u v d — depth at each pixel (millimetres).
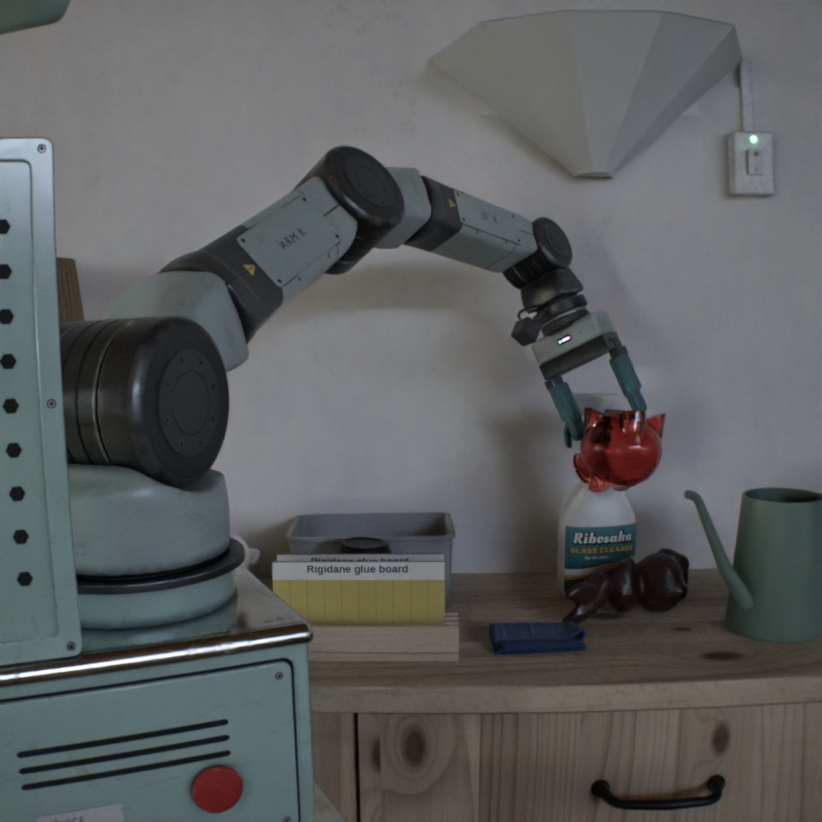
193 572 584
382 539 1126
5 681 502
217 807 558
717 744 893
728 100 1197
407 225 923
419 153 1247
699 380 1255
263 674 568
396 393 1295
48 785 519
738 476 1268
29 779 514
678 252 1233
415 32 1223
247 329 693
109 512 559
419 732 918
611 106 1111
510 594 1204
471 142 1238
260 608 608
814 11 1166
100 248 1304
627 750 902
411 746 921
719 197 1217
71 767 524
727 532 1280
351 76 1240
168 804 551
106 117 1277
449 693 899
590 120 1129
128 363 552
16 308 486
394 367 1291
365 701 908
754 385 1249
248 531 1342
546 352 1097
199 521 590
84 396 562
